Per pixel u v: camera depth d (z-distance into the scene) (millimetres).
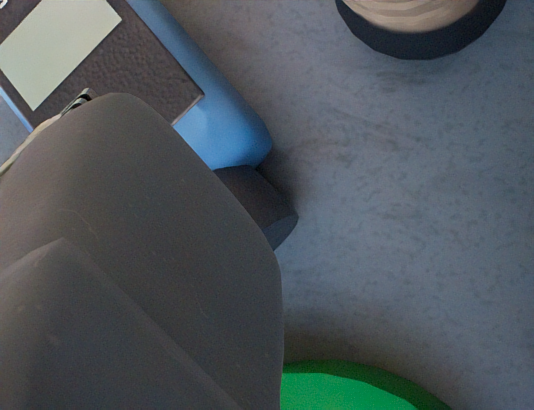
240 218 73
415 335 235
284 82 248
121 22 230
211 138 221
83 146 58
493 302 229
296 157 246
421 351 234
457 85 233
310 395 219
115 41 230
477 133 231
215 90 225
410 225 236
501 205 229
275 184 248
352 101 242
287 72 247
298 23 247
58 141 60
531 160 227
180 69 224
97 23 232
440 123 234
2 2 242
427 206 235
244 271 66
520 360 227
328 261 243
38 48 237
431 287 234
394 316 237
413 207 236
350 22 231
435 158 234
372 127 240
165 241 58
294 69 247
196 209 65
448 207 233
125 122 64
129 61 229
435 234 234
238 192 220
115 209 54
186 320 53
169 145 69
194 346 52
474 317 230
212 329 56
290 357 245
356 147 241
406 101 237
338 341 241
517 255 228
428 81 236
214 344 55
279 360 63
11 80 239
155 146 66
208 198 69
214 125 221
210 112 222
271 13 249
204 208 67
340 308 241
